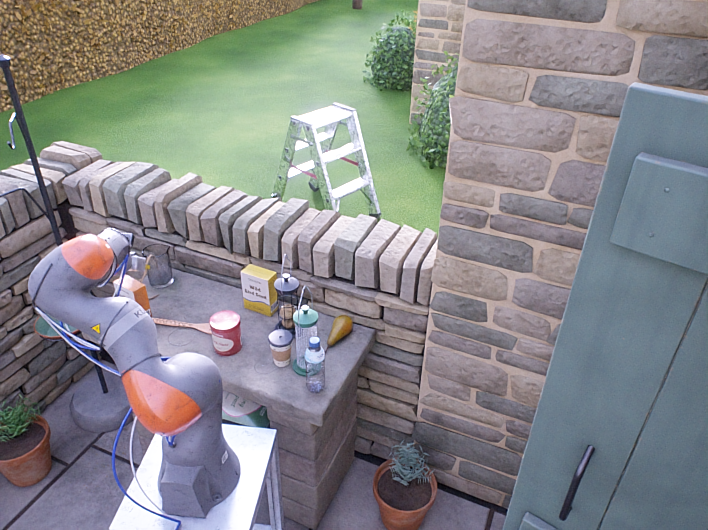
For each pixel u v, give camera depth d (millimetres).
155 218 2422
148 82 6936
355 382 2314
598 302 813
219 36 8895
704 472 830
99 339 1471
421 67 5622
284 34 9091
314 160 3894
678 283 734
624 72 1427
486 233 1812
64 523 2334
